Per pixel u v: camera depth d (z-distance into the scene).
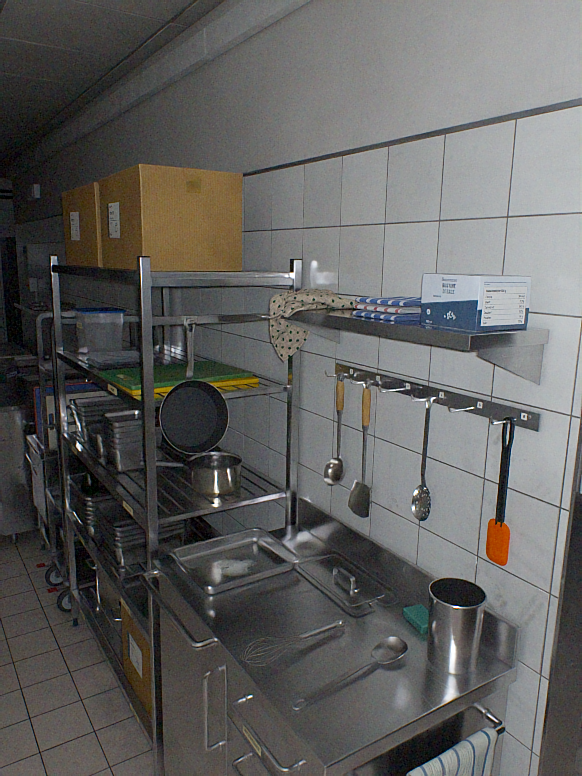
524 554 1.371
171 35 2.651
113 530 2.355
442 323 1.264
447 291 1.243
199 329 2.744
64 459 2.842
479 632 1.360
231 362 2.508
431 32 1.457
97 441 2.469
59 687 2.597
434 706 1.265
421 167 1.521
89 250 2.331
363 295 1.758
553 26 1.197
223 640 1.470
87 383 3.724
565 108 1.190
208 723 1.621
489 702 1.380
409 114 1.542
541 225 1.256
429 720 1.251
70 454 3.319
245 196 2.278
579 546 1.298
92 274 2.120
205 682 1.507
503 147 1.315
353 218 1.762
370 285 1.727
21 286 6.523
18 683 2.617
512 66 1.282
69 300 4.763
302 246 1.997
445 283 1.246
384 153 1.628
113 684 2.621
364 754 1.160
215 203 1.868
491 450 1.421
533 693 1.388
